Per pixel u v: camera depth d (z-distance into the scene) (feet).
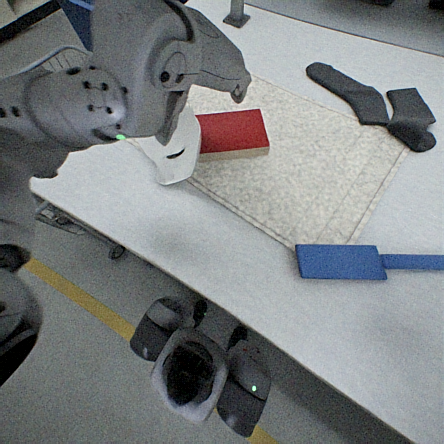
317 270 1.145
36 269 4.185
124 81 0.561
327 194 1.411
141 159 1.551
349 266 1.169
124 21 0.492
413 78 1.879
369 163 1.514
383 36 2.123
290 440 3.202
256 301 1.147
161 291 3.991
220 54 0.706
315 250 1.188
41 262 4.238
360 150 1.562
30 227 0.677
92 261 4.236
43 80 0.629
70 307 3.903
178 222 1.341
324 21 2.243
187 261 1.236
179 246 1.274
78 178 1.477
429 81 1.860
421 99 1.738
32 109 0.640
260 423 3.266
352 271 1.159
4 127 0.669
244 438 3.204
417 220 1.348
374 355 1.059
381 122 1.636
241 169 1.502
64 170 1.503
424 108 1.699
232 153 1.486
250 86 1.860
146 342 1.611
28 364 3.580
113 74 0.564
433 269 1.193
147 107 0.606
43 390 3.445
